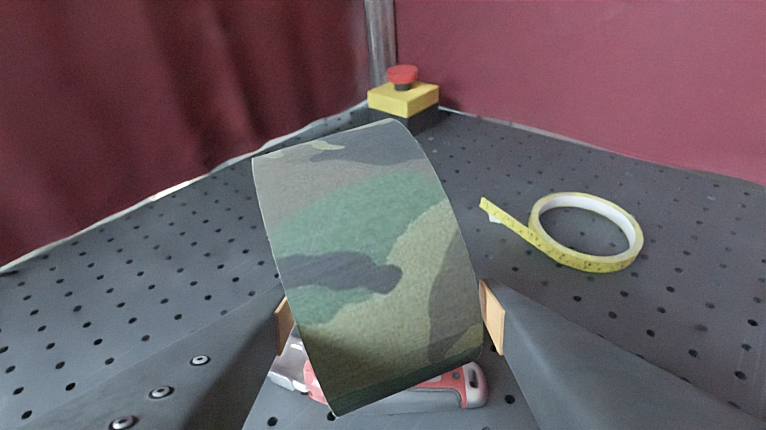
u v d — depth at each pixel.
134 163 0.436
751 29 0.351
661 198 0.395
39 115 0.360
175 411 0.073
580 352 0.094
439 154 0.497
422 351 0.137
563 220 0.378
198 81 0.458
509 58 0.515
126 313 0.320
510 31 0.497
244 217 0.416
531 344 0.100
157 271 0.358
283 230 0.127
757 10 0.342
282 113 0.552
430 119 0.551
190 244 0.386
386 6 0.577
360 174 0.137
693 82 0.393
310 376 0.245
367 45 0.625
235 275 0.347
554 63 0.481
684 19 0.373
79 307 0.331
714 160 0.419
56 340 0.302
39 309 0.330
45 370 0.281
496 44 0.515
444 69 0.582
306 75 0.564
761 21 0.345
